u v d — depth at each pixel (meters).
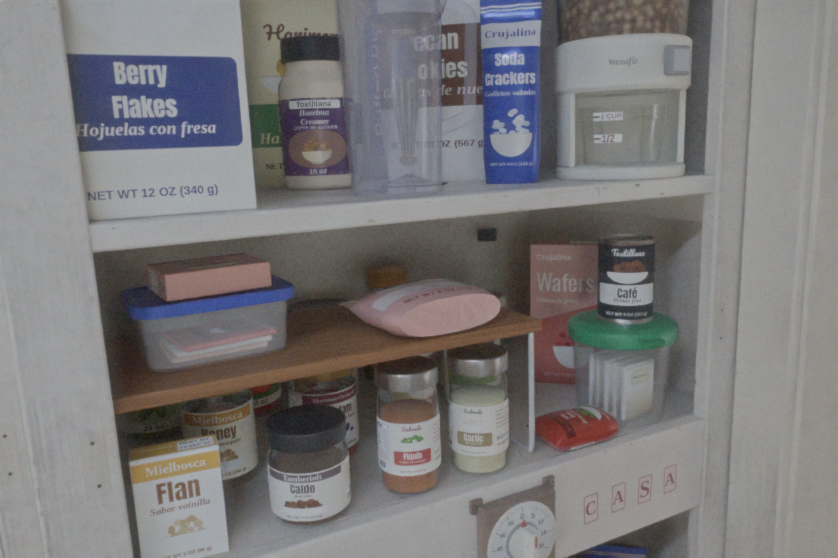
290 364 0.565
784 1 0.675
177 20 0.477
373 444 0.742
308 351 0.599
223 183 0.508
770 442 0.751
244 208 0.518
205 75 0.490
